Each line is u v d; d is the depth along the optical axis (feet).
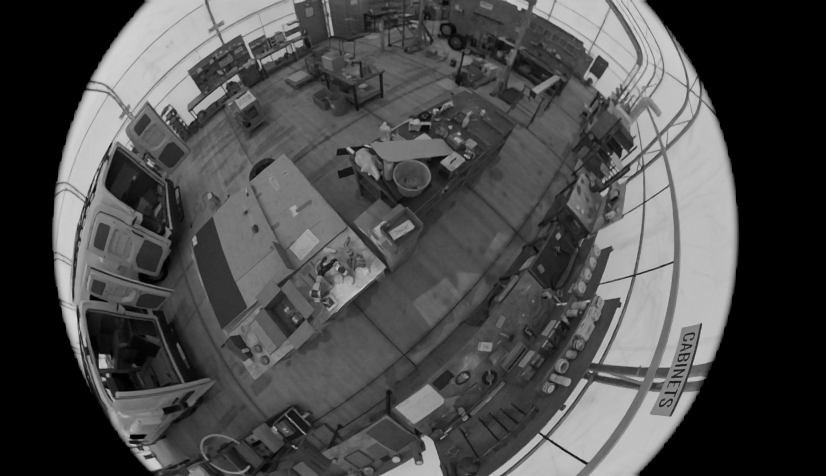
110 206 3.350
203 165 12.308
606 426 1.504
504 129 9.140
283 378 8.049
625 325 3.419
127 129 4.166
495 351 6.050
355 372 8.363
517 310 6.504
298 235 7.333
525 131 13.214
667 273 2.505
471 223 10.710
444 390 5.672
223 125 13.790
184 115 12.870
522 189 11.468
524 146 12.663
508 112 13.728
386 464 4.756
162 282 9.139
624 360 2.599
